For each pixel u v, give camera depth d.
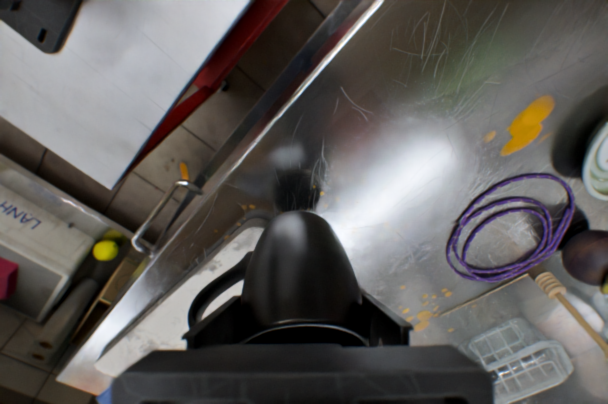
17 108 0.321
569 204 0.283
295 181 0.263
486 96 0.224
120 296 0.360
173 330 0.354
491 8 0.191
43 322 1.204
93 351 0.406
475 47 0.205
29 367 1.076
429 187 0.269
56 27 0.270
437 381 0.073
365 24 0.197
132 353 0.381
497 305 0.367
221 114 1.064
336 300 0.161
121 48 0.292
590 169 0.248
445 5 0.191
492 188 0.269
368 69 0.213
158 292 0.339
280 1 0.715
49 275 0.959
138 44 0.291
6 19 0.264
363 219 0.287
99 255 1.073
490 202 0.279
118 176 0.372
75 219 1.066
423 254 0.315
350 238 0.300
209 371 0.075
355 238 0.300
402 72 0.214
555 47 0.205
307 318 0.148
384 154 0.250
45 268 0.941
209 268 0.297
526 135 0.242
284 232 0.204
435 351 0.086
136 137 0.345
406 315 0.372
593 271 0.269
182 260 0.312
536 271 0.335
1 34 0.279
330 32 0.758
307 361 0.081
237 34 0.739
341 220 0.287
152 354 0.087
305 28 0.919
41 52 0.290
